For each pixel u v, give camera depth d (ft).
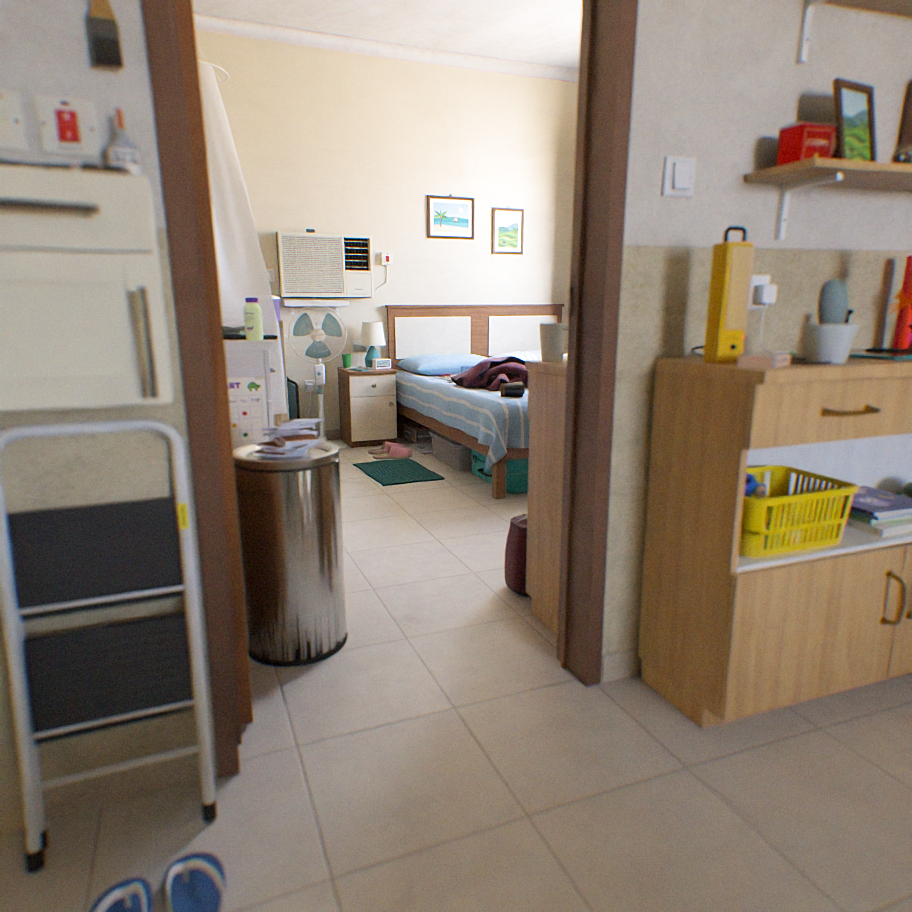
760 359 4.753
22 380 3.318
